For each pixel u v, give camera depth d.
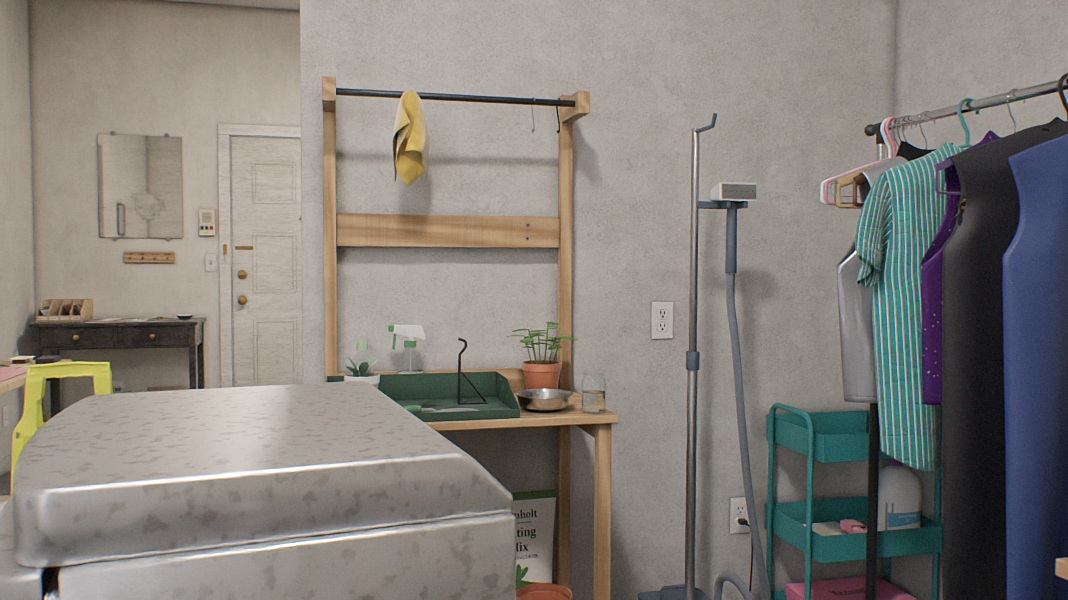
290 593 1.036
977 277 1.609
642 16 2.491
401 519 1.101
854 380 2.034
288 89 5.530
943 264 1.616
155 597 0.976
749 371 2.631
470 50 2.371
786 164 2.629
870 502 2.288
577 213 2.470
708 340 2.591
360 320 2.330
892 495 2.453
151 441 1.190
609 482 2.072
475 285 2.405
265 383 5.581
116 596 0.960
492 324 2.422
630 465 2.547
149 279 5.374
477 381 2.282
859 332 2.026
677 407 2.576
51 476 0.998
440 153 2.363
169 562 0.981
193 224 5.424
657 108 2.516
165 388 5.381
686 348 2.575
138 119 5.316
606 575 2.082
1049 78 2.124
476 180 2.392
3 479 4.568
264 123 5.503
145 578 0.971
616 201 2.497
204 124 5.413
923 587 2.591
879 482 2.487
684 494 2.595
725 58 2.563
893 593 2.533
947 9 2.475
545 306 2.459
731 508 2.631
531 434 2.466
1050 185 1.484
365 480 1.080
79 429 1.270
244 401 1.524
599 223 2.488
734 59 2.570
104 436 1.221
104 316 5.319
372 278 2.333
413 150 2.092
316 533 1.060
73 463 1.061
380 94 2.115
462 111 2.373
